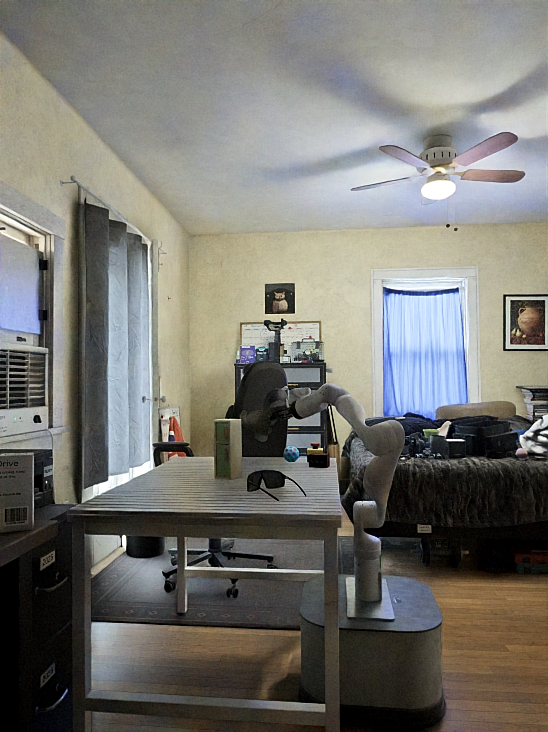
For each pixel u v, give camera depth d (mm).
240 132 3115
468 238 4972
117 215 3268
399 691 1611
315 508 1429
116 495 1606
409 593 1900
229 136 3164
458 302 4964
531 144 3293
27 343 2491
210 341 5208
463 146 3318
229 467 1844
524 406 4873
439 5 2070
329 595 1352
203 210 4509
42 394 2461
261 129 3080
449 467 2937
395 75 2545
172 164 3560
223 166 3601
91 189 3076
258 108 2844
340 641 1639
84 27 2181
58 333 2642
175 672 1937
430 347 4984
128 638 2201
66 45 2297
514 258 4922
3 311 2270
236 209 4491
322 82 2601
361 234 5080
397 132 3128
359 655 1630
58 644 1530
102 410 2965
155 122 2986
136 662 2009
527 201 4337
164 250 4181
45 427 2454
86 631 1428
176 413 4698
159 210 4333
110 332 3208
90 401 2888
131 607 2497
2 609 1165
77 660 1419
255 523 1368
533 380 4872
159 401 4236
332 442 4937
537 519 2858
